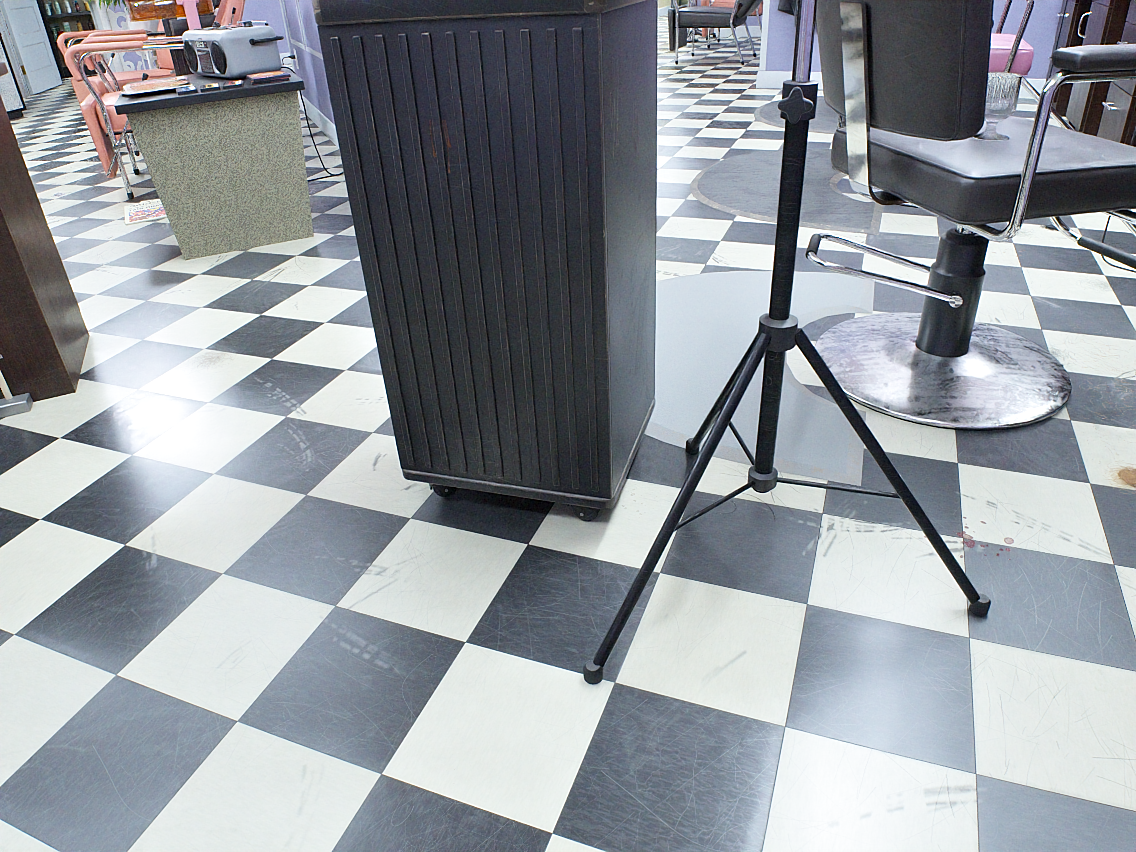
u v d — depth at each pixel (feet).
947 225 8.814
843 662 3.566
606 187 3.389
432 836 2.941
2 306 5.742
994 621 3.721
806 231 8.806
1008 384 5.470
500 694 3.511
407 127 3.457
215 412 5.863
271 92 8.301
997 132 5.152
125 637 3.898
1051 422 5.200
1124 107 9.616
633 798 3.043
